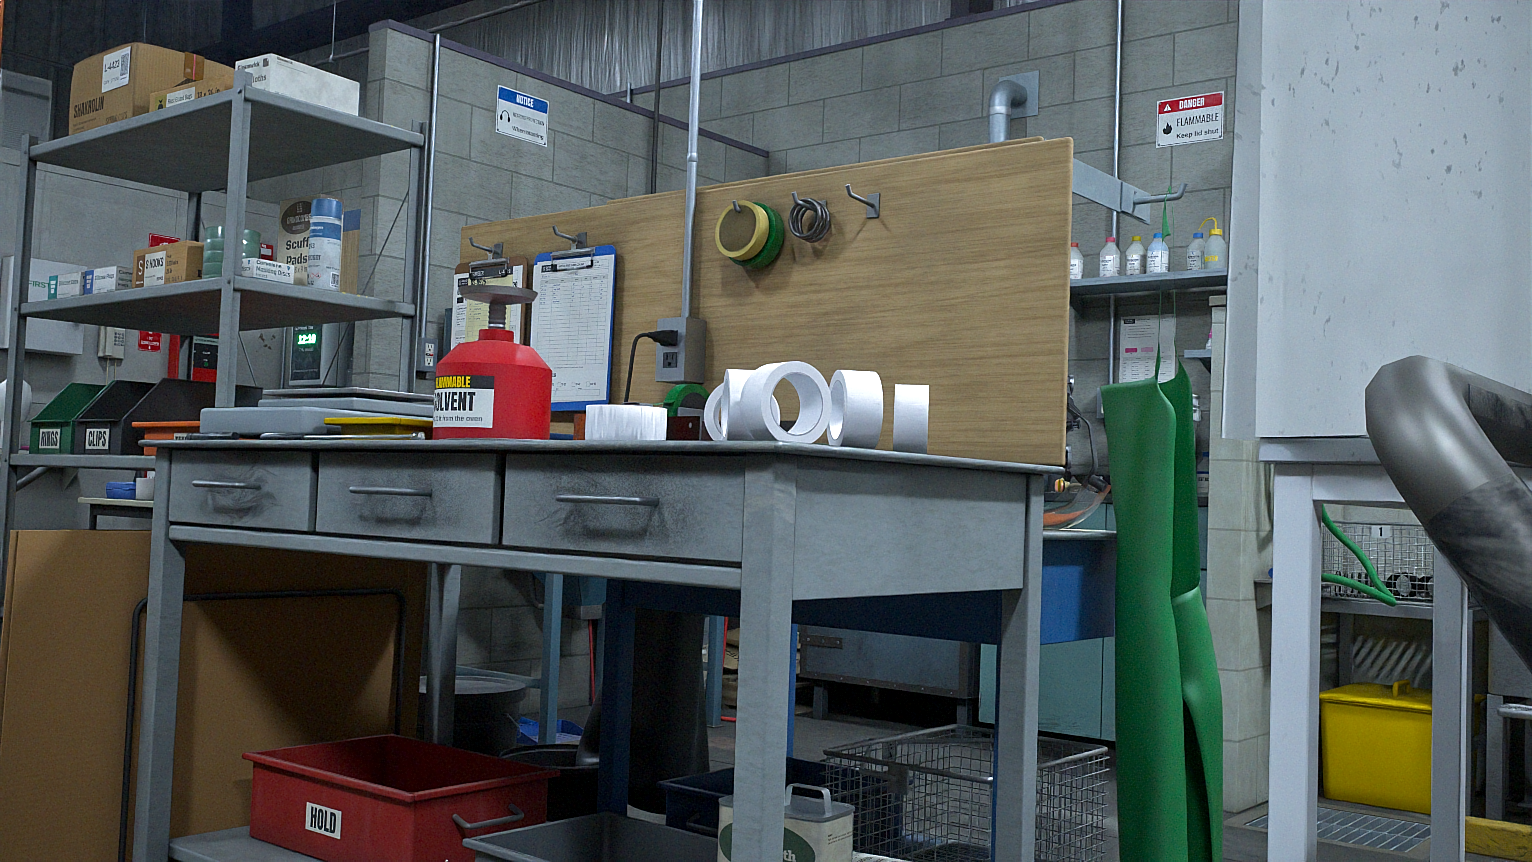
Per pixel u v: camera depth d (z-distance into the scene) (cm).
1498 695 381.5
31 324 702.7
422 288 491.7
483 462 190.9
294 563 271.0
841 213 237.2
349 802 231.5
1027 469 200.5
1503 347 103.5
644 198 272.1
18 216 336.7
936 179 225.6
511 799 237.9
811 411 177.9
